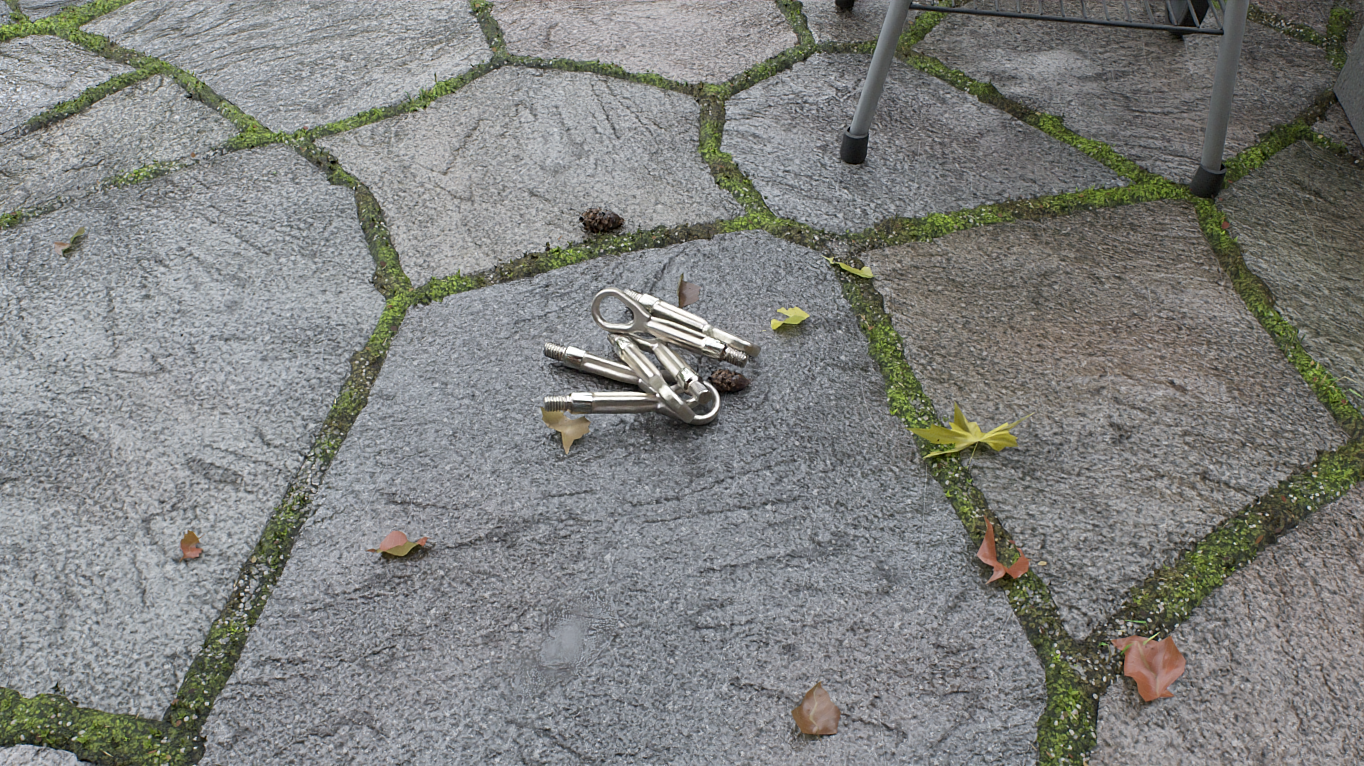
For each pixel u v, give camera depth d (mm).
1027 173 1456
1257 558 1005
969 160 1479
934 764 860
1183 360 1197
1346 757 866
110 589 972
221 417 1124
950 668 921
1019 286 1288
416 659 923
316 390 1153
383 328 1218
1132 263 1321
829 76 1638
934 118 1555
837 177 1445
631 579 983
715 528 1025
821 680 912
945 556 1004
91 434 1105
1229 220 1384
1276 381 1176
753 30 1739
